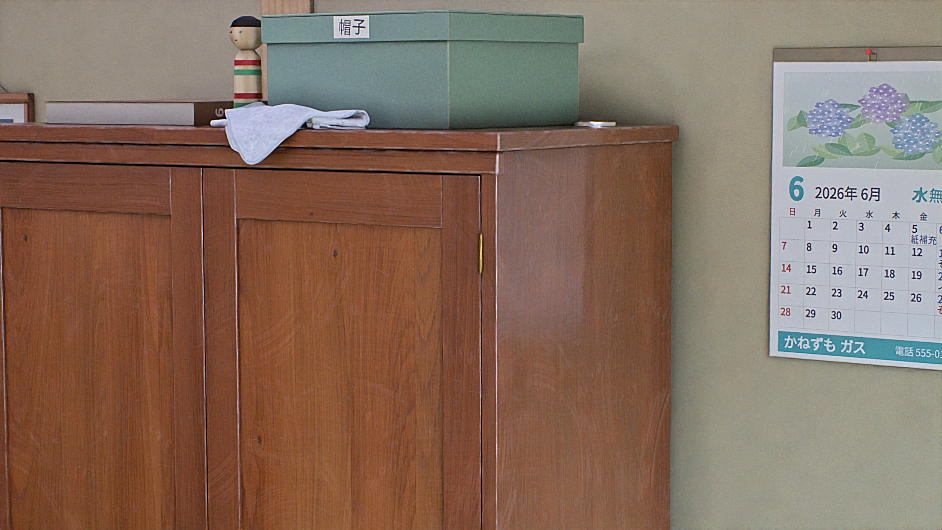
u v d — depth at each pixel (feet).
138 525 9.640
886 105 8.952
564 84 9.373
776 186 9.286
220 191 9.146
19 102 12.052
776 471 9.425
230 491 9.259
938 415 8.948
